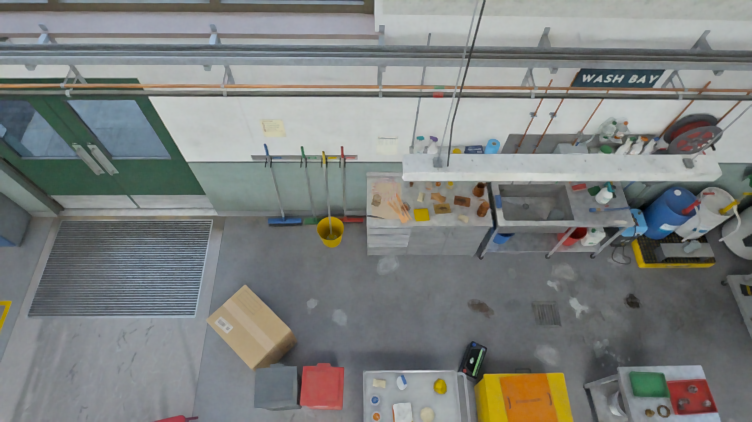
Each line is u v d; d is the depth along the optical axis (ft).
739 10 9.889
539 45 10.841
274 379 13.138
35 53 9.786
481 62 9.865
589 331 16.214
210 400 14.756
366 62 9.815
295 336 15.861
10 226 16.752
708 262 17.175
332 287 16.789
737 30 10.542
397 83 11.916
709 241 18.154
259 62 9.761
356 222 18.110
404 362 15.519
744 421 14.835
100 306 16.194
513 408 13.040
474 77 11.769
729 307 16.790
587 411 14.884
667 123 13.529
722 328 16.385
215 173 15.507
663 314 16.594
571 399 15.058
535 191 16.195
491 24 10.322
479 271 17.257
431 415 12.106
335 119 13.143
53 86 10.801
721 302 16.880
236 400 14.779
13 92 10.955
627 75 10.569
